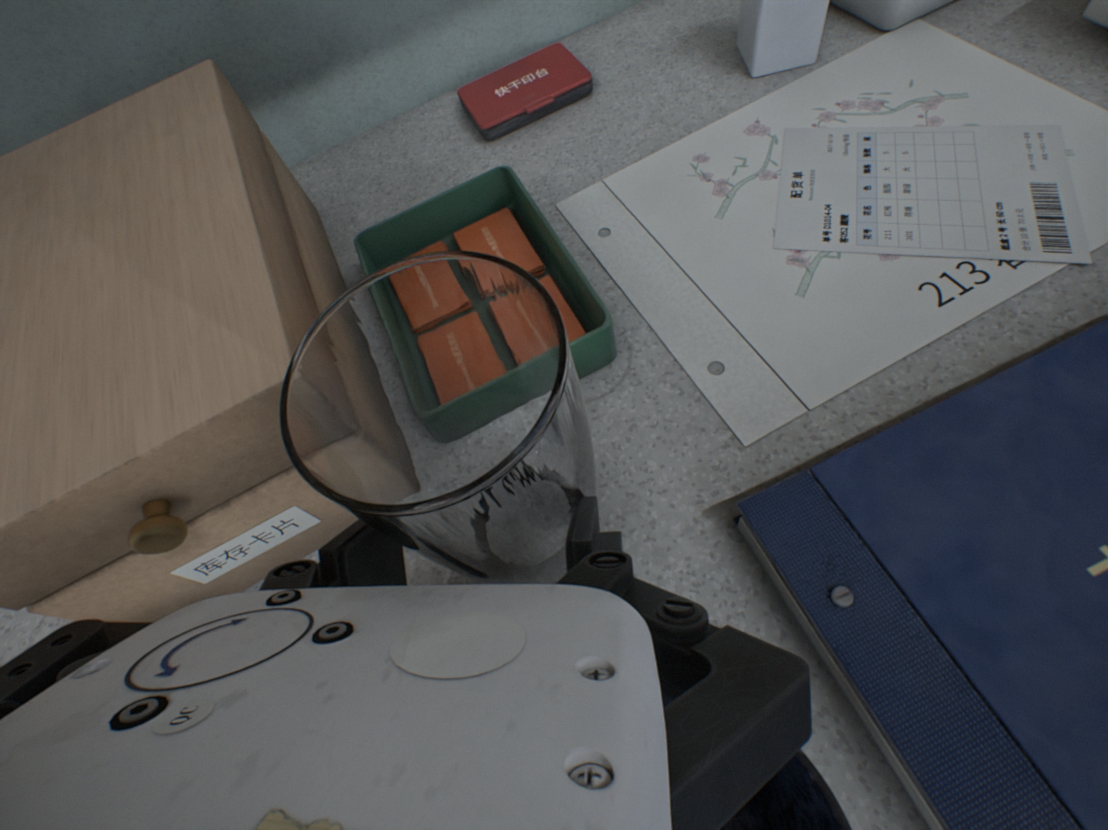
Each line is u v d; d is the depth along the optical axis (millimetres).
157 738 68
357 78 441
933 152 332
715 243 332
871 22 400
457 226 375
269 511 243
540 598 102
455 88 478
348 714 70
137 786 60
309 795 57
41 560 204
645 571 249
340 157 458
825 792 133
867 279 299
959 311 279
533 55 447
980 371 263
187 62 390
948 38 380
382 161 443
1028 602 197
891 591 207
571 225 364
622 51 452
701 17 453
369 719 68
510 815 55
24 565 202
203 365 203
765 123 375
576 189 382
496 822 54
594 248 350
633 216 358
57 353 223
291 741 65
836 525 222
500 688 74
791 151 356
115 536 212
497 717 69
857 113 362
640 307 320
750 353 291
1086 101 329
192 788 59
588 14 477
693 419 280
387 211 411
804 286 305
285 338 202
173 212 257
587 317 320
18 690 150
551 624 92
